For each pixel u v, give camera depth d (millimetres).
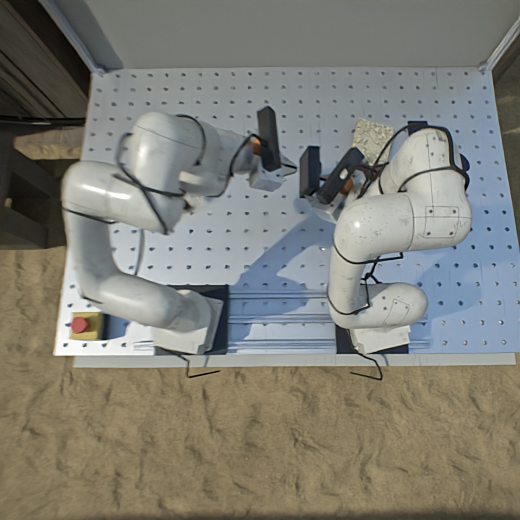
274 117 679
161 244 934
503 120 1990
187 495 1574
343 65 1051
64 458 1607
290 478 1591
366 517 1557
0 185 1541
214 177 607
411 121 1012
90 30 941
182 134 463
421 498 1572
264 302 905
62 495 1576
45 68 1578
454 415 1648
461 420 1642
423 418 1647
